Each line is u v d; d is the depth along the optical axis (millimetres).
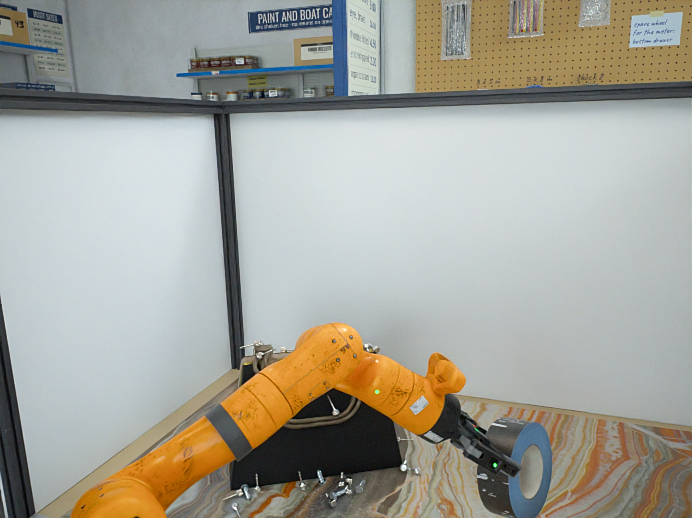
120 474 658
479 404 1391
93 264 1123
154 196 1281
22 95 921
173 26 5422
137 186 1227
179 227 1372
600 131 1205
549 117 1233
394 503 1033
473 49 2147
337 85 1883
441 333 1424
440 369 802
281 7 5047
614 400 1315
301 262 1516
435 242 1379
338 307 1507
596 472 1110
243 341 1628
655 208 1201
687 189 1173
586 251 1266
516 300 1342
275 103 1412
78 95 1027
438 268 1391
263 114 1461
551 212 1273
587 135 1215
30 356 999
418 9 2179
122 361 1215
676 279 1216
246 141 1494
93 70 5814
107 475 1140
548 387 1361
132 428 1257
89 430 1139
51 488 1059
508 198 1299
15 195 954
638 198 1208
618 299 1265
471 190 1323
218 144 1490
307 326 1552
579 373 1329
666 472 1105
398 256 1419
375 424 1124
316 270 1505
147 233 1266
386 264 1434
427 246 1388
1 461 948
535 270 1313
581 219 1255
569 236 1271
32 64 5418
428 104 1285
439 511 1009
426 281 1408
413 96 1292
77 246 1083
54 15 5624
